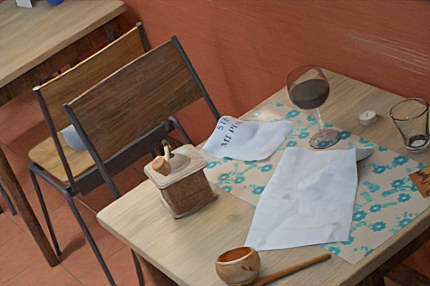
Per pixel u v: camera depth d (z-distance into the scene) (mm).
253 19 2729
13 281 3747
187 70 2790
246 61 2927
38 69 3414
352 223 1948
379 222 1913
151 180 2224
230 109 3240
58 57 3429
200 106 3453
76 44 3439
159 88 2783
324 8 2366
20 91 3415
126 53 2968
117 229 2295
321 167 2134
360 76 2404
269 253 1990
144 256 2195
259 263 1917
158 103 2788
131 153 3238
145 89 2773
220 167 2316
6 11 3841
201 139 3630
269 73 2840
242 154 2316
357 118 2236
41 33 3490
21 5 3808
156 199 2325
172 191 2194
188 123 3651
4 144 4711
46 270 3713
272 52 2747
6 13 3822
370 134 2164
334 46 2431
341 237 1921
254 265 1902
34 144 4578
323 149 2194
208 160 2362
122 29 3674
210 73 3211
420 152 2027
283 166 2179
